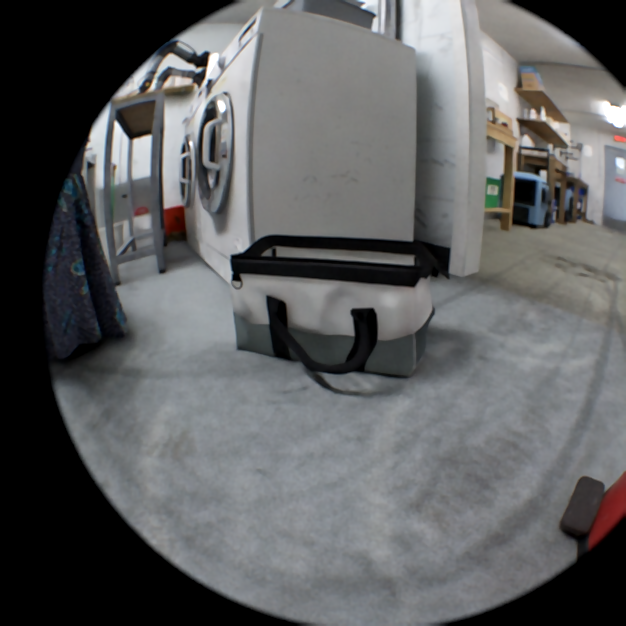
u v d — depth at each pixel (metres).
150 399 0.448
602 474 0.296
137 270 1.278
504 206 2.381
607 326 0.761
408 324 0.530
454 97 0.936
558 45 1.835
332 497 0.327
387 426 0.457
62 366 0.450
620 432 0.365
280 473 0.356
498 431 0.432
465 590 0.186
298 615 0.155
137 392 0.457
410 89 0.919
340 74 0.725
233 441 0.399
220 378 0.545
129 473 0.277
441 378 0.575
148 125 1.280
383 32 0.926
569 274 1.286
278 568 0.215
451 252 1.165
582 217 5.672
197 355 0.612
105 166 0.812
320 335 0.569
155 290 0.994
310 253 0.732
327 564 0.230
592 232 3.451
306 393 0.527
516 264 1.386
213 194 0.799
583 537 0.196
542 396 0.501
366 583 0.207
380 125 0.896
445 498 0.323
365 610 0.170
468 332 0.748
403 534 0.274
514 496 0.308
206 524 0.249
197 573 0.172
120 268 1.343
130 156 1.385
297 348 0.537
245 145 0.645
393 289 0.510
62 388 0.379
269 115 0.648
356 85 0.777
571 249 1.932
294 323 0.581
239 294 0.577
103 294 0.547
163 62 1.537
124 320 0.670
